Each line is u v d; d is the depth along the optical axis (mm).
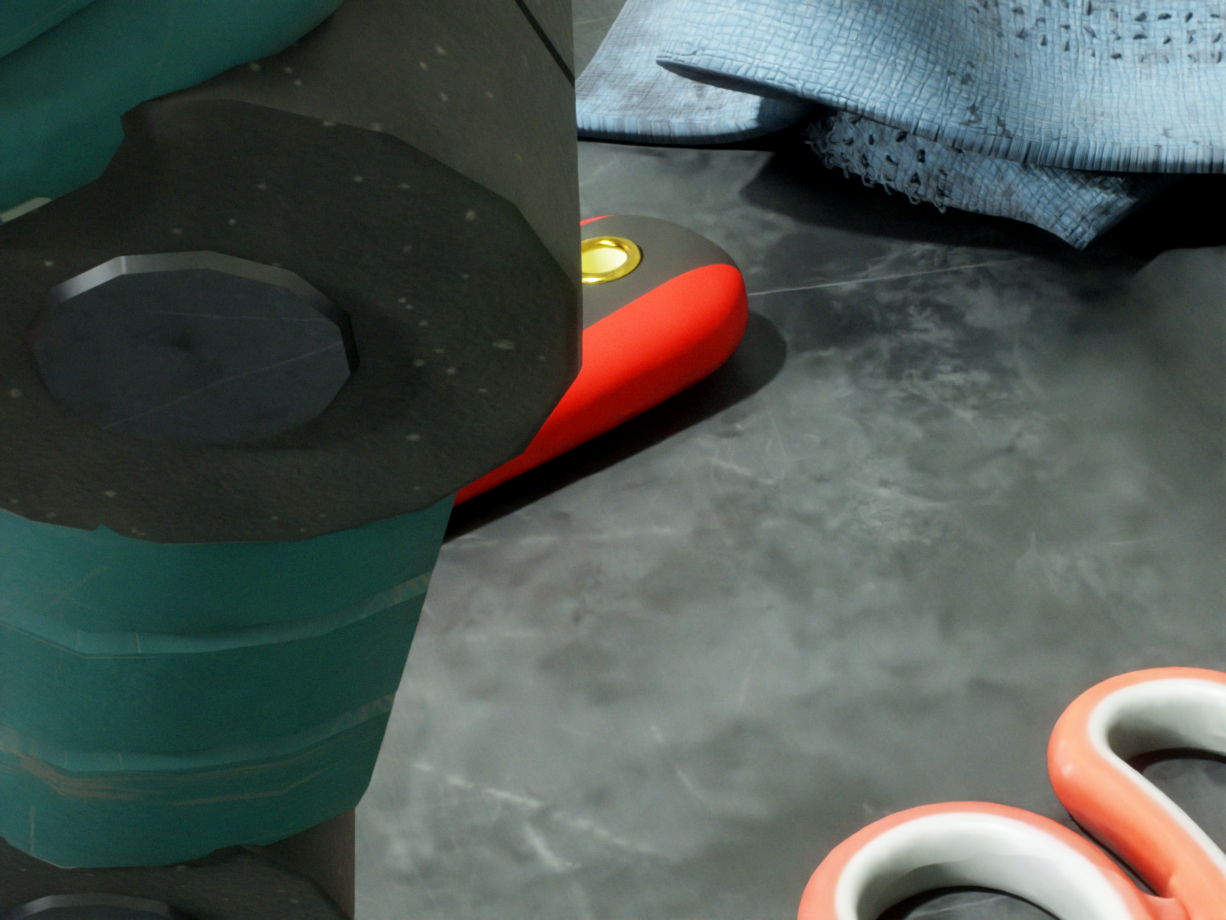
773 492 460
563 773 411
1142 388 472
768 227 526
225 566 123
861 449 467
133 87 97
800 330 497
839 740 410
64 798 139
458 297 107
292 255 105
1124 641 420
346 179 101
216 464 116
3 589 125
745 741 412
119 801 139
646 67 568
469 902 392
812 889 371
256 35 98
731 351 479
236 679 131
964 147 493
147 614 125
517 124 105
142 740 135
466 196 102
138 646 128
